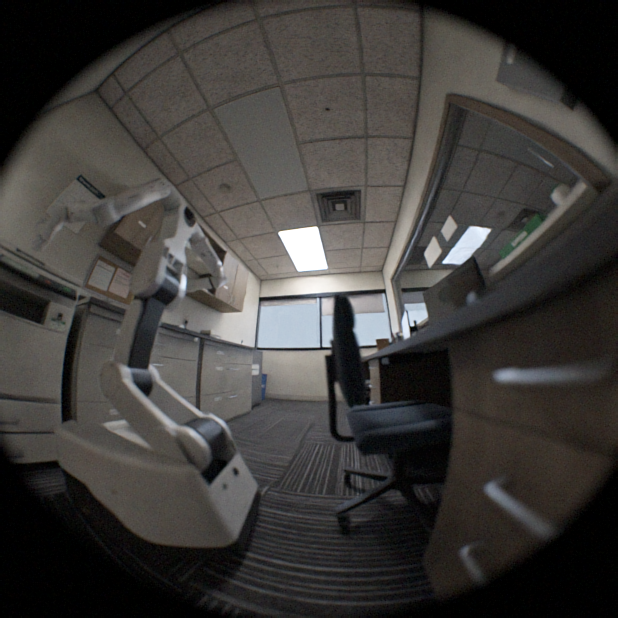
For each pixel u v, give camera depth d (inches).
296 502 17.61
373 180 60.70
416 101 24.89
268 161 52.34
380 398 37.16
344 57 14.36
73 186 14.91
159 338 35.51
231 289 85.21
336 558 6.05
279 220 85.36
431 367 37.22
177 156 41.20
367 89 24.31
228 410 57.88
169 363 37.40
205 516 7.09
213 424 17.56
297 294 140.35
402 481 16.64
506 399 4.88
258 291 145.25
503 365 5.54
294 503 17.31
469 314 7.35
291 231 94.38
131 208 15.01
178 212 24.46
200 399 45.63
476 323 7.04
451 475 6.79
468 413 7.57
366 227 90.11
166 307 23.93
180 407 18.80
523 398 3.91
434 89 16.32
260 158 50.60
